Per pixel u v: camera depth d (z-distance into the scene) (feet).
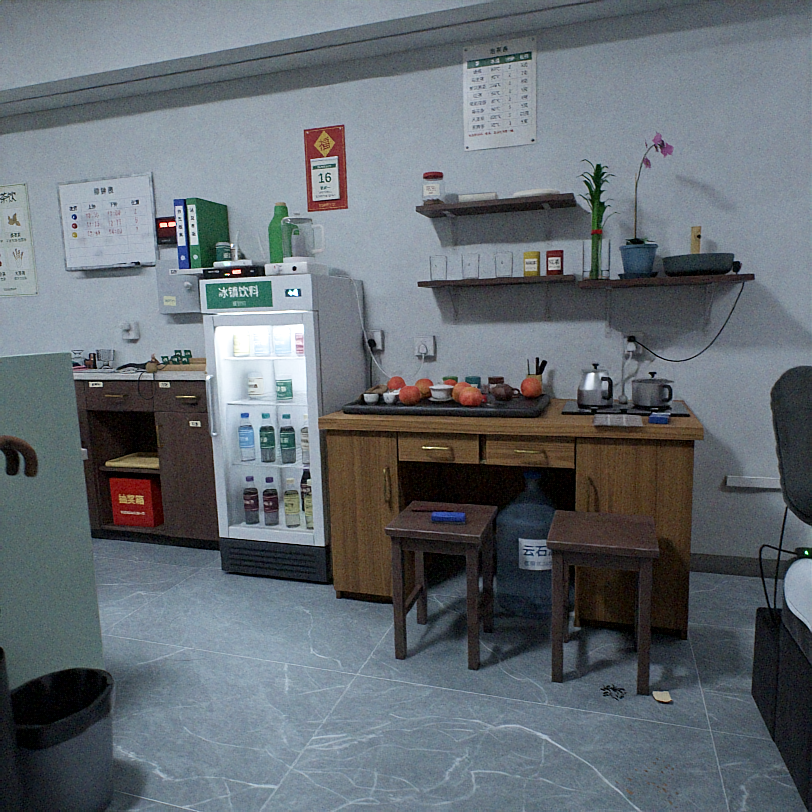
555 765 5.003
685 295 8.152
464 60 8.547
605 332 8.505
